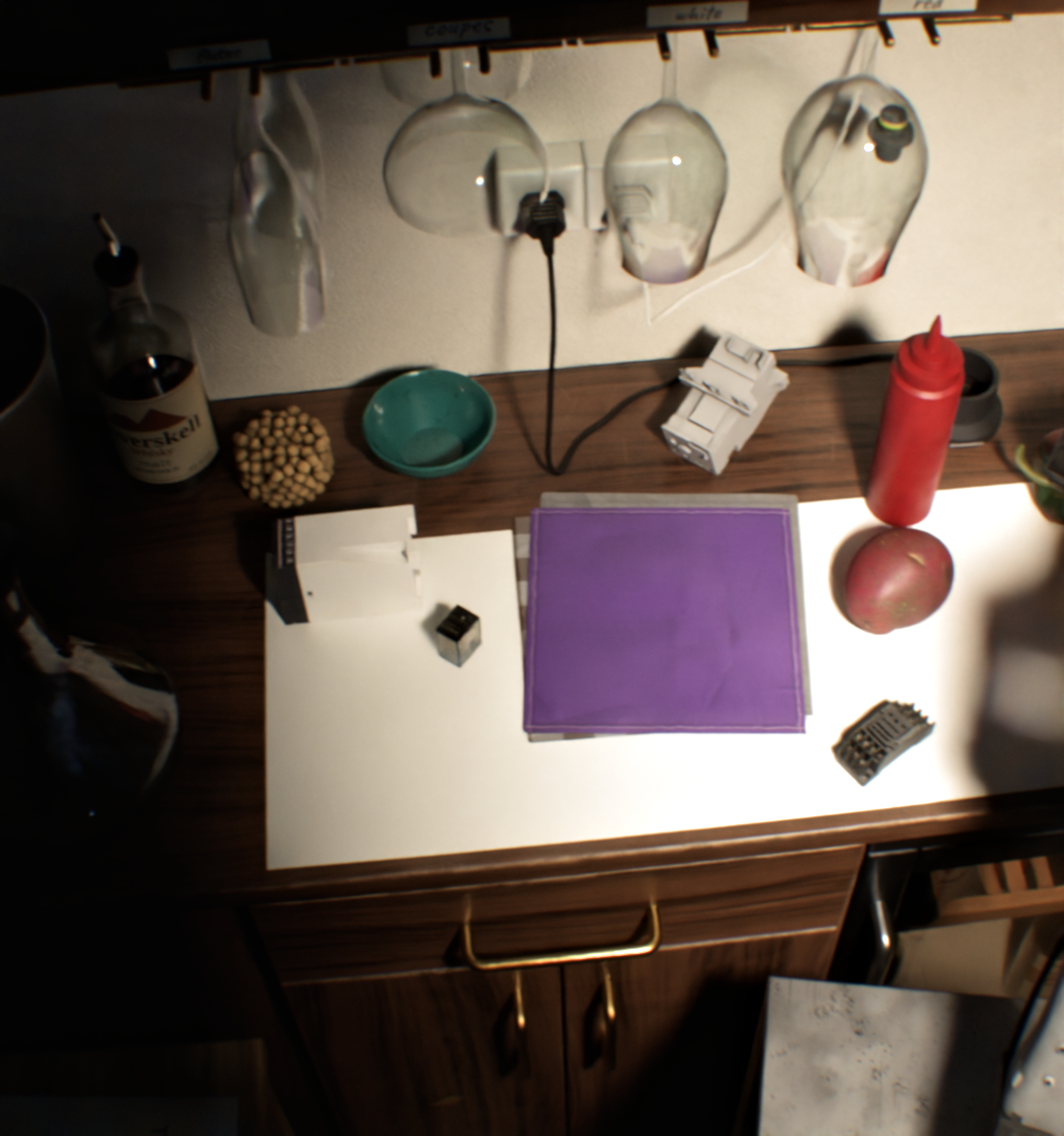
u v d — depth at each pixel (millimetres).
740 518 1321
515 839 1160
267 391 1437
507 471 1360
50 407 1211
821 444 1370
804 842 1167
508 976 1308
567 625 1263
